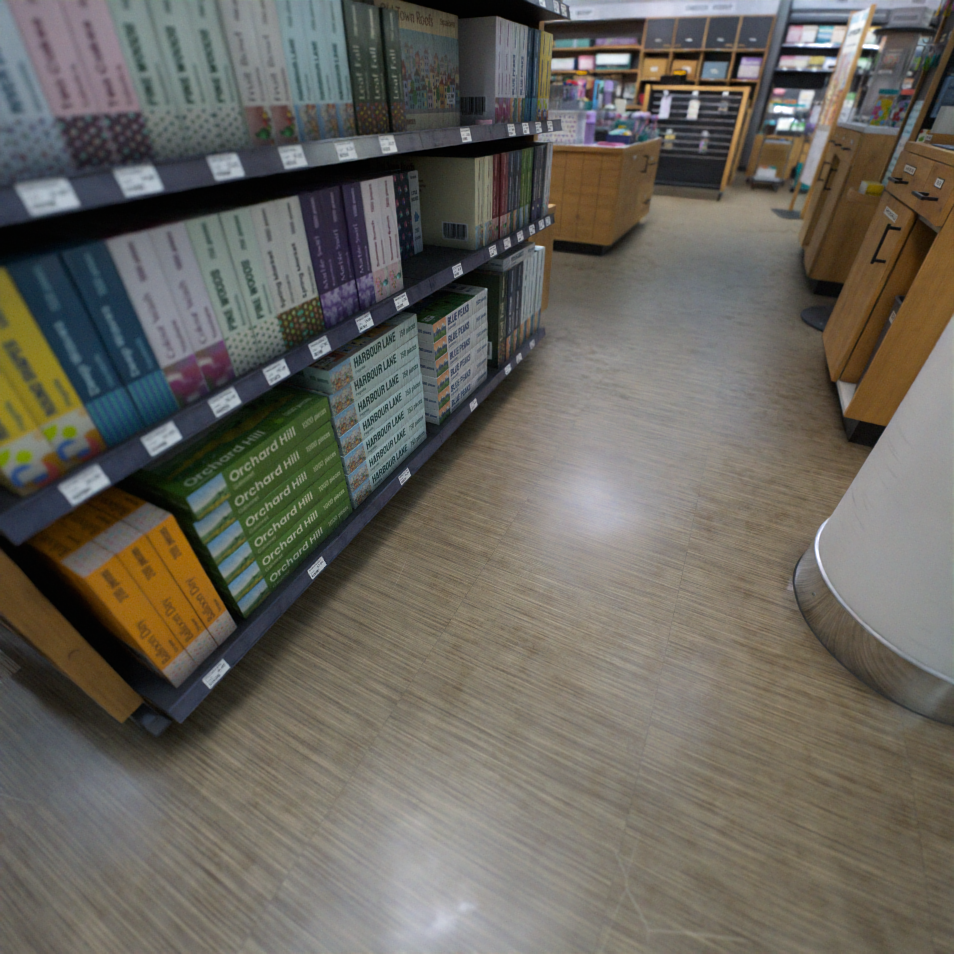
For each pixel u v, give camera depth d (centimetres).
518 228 153.6
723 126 521.1
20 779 80.1
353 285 91.4
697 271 320.7
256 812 77.5
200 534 75.1
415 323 115.5
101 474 55.8
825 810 76.9
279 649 101.4
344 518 110.7
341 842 74.4
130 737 86.5
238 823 76.2
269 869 71.4
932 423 75.8
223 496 76.7
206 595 79.5
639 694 93.5
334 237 83.4
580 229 341.5
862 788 79.2
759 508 135.6
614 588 113.9
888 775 80.6
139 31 48.4
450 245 134.6
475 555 122.3
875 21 622.5
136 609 68.2
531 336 194.2
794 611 108.2
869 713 89.4
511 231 149.3
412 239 126.0
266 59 62.0
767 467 150.6
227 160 59.1
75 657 67.8
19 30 39.8
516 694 93.8
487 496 140.2
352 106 78.1
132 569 66.0
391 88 84.2
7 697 91.8
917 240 142.0
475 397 154.0
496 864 72.2
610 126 339.8
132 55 48.6
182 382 65.1
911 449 80.0
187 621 77.3
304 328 83.0
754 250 368.7
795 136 581.9
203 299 64.6
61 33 42.5
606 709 91.3
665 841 74.2
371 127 82.9
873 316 158.6
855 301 174.6
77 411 54.0
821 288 282.4
